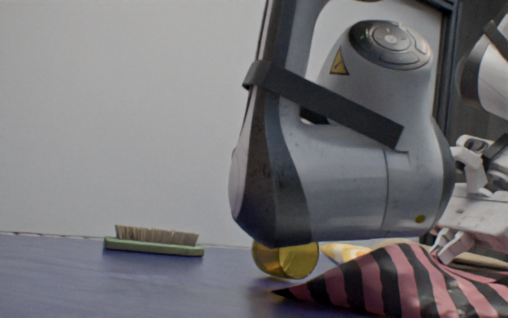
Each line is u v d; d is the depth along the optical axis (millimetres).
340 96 418
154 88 1130
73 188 1037
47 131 1009
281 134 412
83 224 1048
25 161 987
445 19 1661
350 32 451
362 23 459
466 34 2033
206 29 1200
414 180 421
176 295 590
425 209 428
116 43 1083
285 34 415
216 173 1218
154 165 1132
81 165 1045
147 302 537
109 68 1075
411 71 429
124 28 1092
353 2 1457
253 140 416
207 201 1205
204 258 947
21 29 981
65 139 1027
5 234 923
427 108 444
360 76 439
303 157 410
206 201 1203
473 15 2076
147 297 560
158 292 594
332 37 1415
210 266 855
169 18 1148
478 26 2096
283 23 414
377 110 438
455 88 1997
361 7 1474
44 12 1004
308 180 406
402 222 431
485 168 771
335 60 459
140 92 1113
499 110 750
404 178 420
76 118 1039
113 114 1080
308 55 425
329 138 426
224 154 1229
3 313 429
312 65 1376
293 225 411
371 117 421
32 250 781
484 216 717
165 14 1143
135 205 1108
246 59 1261
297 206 405
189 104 1177
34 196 996
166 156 1147
